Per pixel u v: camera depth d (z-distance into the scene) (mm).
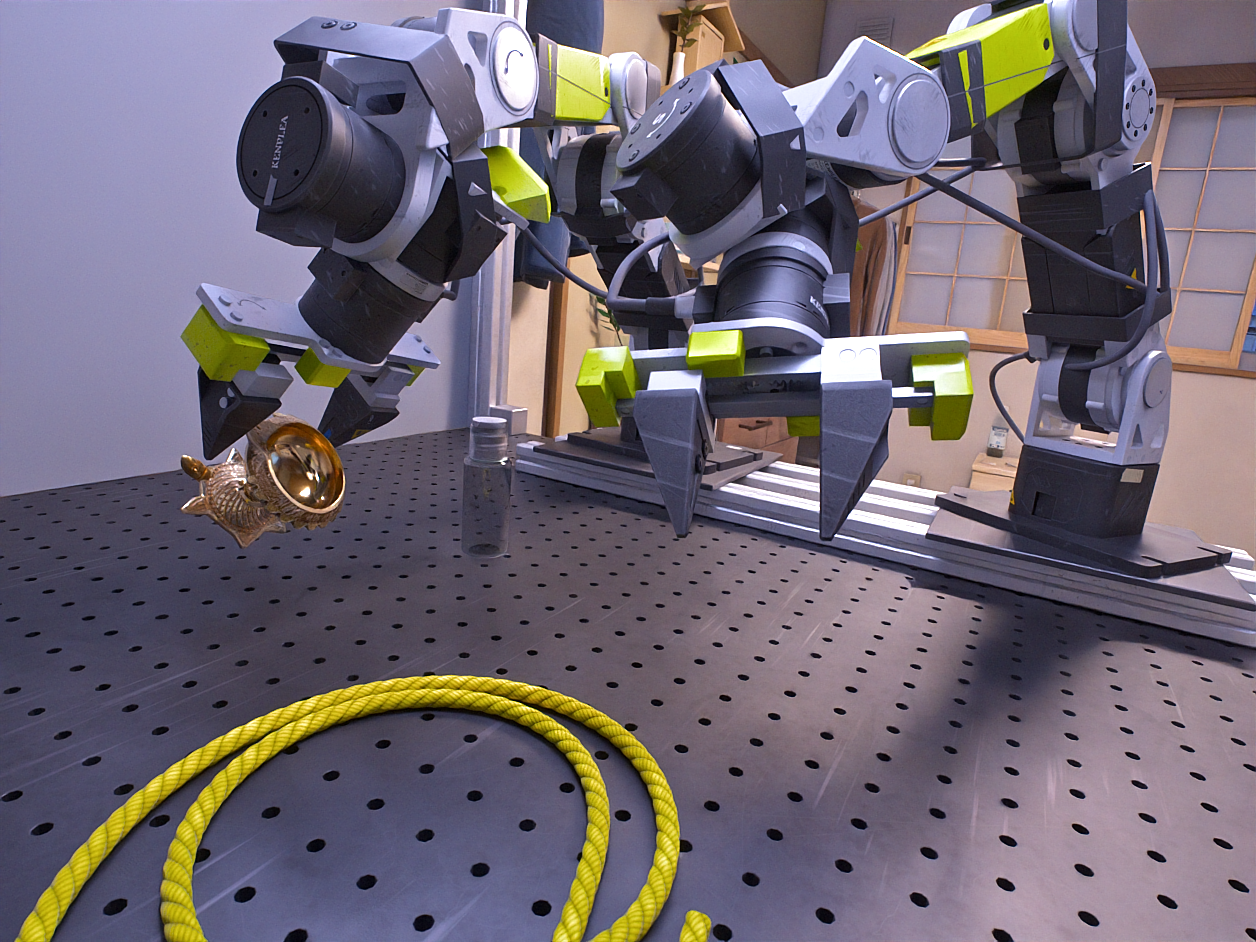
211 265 631
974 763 301
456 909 207
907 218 2870
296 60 328
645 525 599
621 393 311
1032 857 248
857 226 351
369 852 226
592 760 271
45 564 417
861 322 2519
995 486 2516
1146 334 476
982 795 280
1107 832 263
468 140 323
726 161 295
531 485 697
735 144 295
